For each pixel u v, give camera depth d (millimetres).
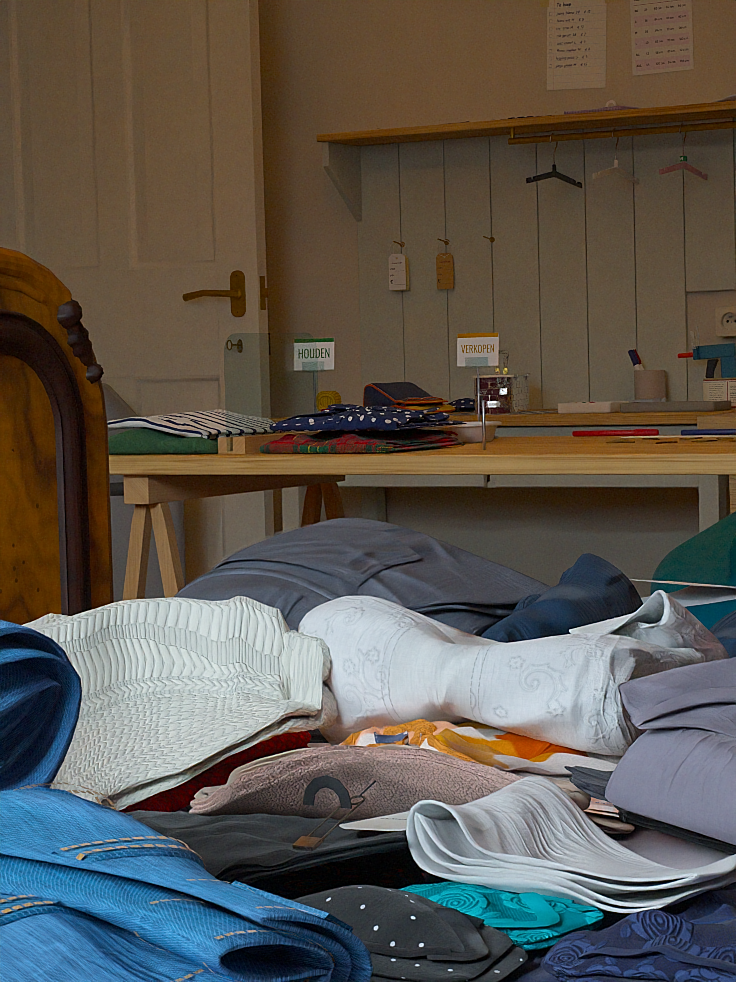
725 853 1327
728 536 4093
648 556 5604
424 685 1463
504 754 1428
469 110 5756
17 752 986
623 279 5575
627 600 1904
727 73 5440
